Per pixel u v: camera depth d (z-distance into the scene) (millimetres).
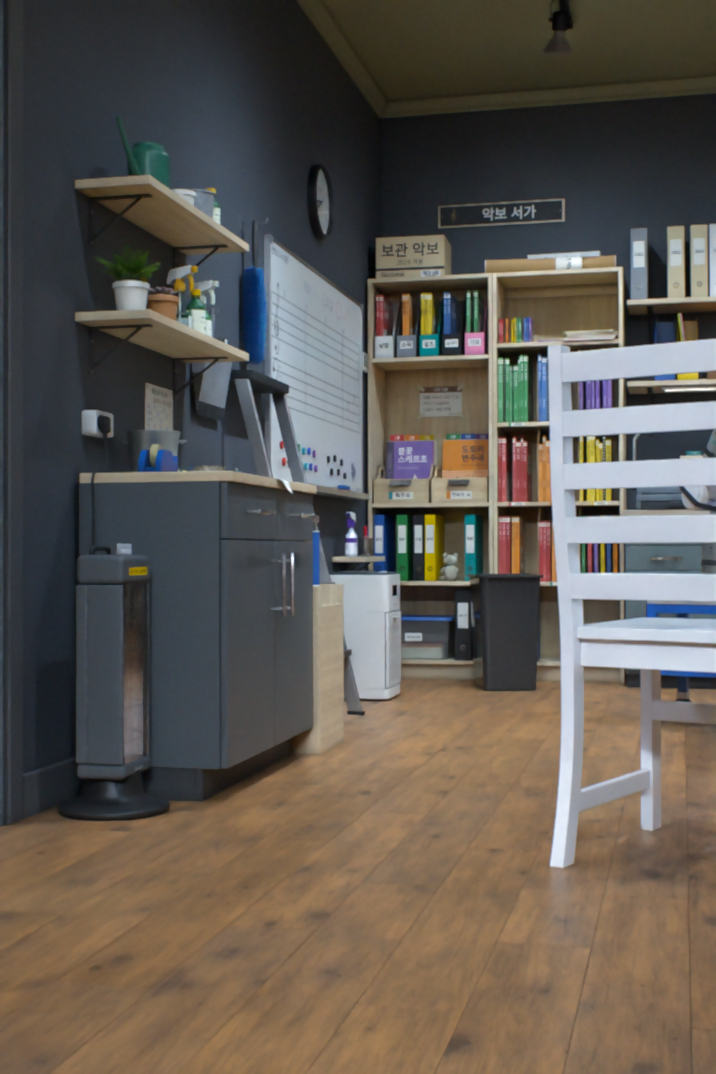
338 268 6111
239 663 3437
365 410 6619
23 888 2499
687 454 6518
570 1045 1701
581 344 6385
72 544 3430
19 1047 1699
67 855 2770
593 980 1957
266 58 5062
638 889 2481
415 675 6568
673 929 2219
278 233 5202
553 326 6723
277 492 3767
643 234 6376
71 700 3419
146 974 1990
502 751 4184
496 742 4381
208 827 3046
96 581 3175
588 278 6521
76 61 3467
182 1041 1718
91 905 2378
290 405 5282
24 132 3190
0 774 3069
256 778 3700
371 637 5593
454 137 6866
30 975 1987
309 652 4082
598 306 6674
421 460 6763
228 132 4632
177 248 4117
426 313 6598
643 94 6645
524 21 5864
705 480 2501
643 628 2644
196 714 3362
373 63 6365
